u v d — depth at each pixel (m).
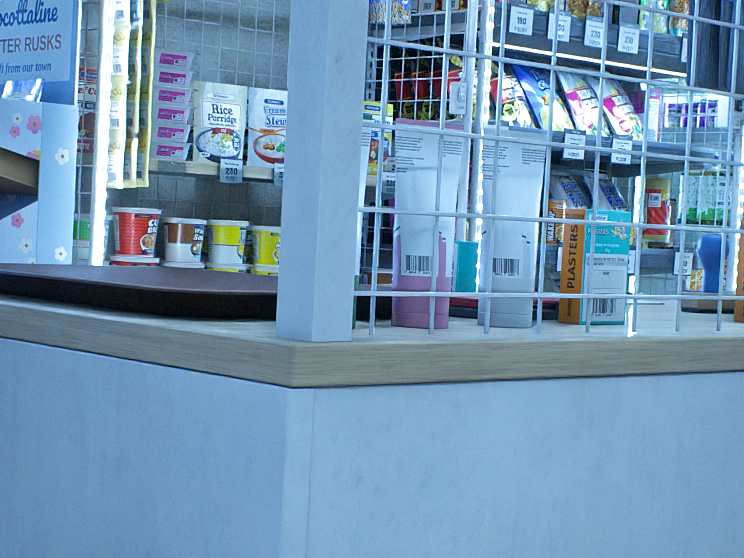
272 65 3.897
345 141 0.929
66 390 1.085
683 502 1.170
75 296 1.151
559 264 3.926
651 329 1.219
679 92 4.967
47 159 2.888
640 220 1.137
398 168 1.085
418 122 1.095
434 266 1.004
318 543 0.937
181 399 0.988
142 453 1.018
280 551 0.917
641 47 3.984
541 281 1.072
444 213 1.002
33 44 3.032
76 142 2.926
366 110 3.627
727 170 1.203
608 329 1.190
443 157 1.110
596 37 3.863
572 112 4.041
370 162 3.644
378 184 0.969
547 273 4.230
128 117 3.022
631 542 1.133
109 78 2.935
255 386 0.935
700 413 1.178
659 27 4.073
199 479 0.973
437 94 3.793
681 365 1.152
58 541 1.089
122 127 2.994
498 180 1.147
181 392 0.988
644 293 4.914
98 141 2.945
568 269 1.235
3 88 3.112
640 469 1.134
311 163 0.924
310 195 0.924
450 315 1.251
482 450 1.025
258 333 0.963
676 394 1.157
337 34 0.920
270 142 3.397
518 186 1.156
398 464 0.976
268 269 3.386
